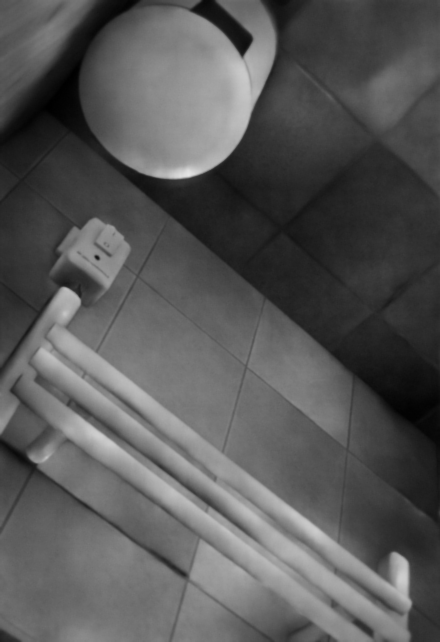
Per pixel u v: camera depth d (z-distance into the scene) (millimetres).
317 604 843
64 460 898
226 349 1239
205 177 1326
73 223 1177
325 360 1414
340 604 891
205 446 880
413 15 1149
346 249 1344
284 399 1258
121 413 825
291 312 1419
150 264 1240
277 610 971
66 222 1164
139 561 880
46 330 848
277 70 1222
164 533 928
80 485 891
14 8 575
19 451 864
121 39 949
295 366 1336
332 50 1193
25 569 782
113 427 822
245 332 1300
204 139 987
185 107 963
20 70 808
